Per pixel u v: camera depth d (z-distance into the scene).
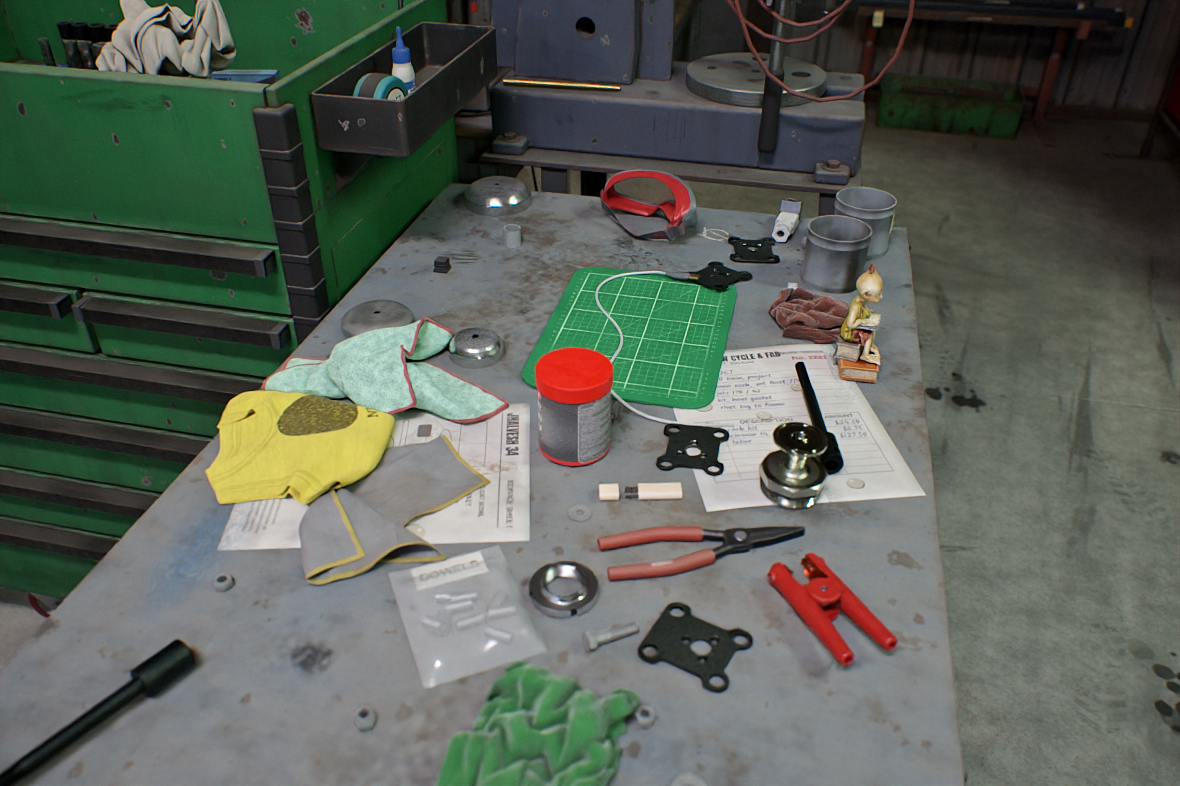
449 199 1.496
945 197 3.770
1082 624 1.946
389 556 0.838
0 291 1.323
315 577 0.816
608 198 1.432
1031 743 1.713
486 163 1.787
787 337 1.157
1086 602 1.996
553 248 1.355
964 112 4.312
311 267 1.195
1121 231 3.518
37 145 1.189
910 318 1.197
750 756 0.679
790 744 0.687
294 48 1.626
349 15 1.572
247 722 0.699
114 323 1.289
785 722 0.703
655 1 1.567
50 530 1.628
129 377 1.344
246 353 1.306
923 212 3.648
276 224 1.161
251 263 1.181
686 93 1.580
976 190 3.831
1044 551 2.121
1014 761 1.683
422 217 1.439
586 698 0.668
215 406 1.377
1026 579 2.050
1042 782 1.649
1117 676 1.838
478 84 1.377
